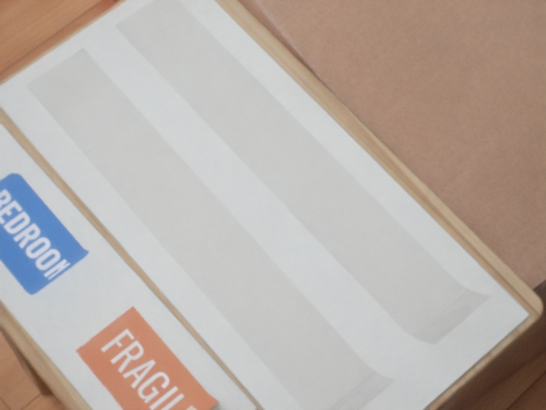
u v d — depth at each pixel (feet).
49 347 2.314
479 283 2.385
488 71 2.876
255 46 2.626
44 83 2.576
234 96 2.568
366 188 2.475
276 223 2.437
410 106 2.895
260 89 2.577
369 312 2.354
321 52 2.987
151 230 2.426
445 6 2.947
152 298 2.361
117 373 2.291
